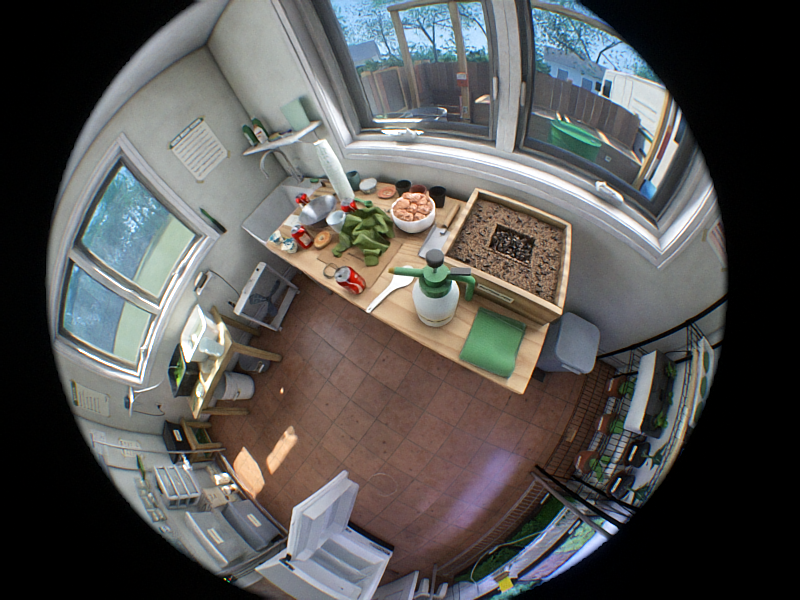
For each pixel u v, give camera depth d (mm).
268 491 936
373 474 985
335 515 673
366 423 1195
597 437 545
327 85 571
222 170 965
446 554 434
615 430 409
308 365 1503
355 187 933
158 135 414
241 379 1392
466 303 560
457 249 560
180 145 597
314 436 1201
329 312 1694
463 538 517
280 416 1323
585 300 708
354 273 585
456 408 1116
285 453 1146
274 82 571
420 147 683
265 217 1409
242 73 512
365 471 1005
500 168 540
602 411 693
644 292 366
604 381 801
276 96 667
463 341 512
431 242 682
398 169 838
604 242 439
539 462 723
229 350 1044
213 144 801
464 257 544
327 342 1565
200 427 1195
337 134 790
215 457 1119
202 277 1072
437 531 615
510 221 564
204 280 1095
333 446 1141
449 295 420
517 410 985
